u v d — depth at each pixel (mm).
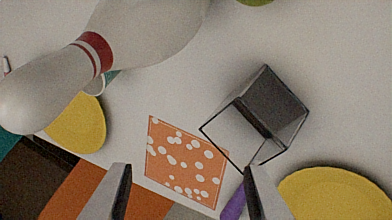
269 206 135
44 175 1782
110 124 949
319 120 713
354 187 743
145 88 851
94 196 138
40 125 429
